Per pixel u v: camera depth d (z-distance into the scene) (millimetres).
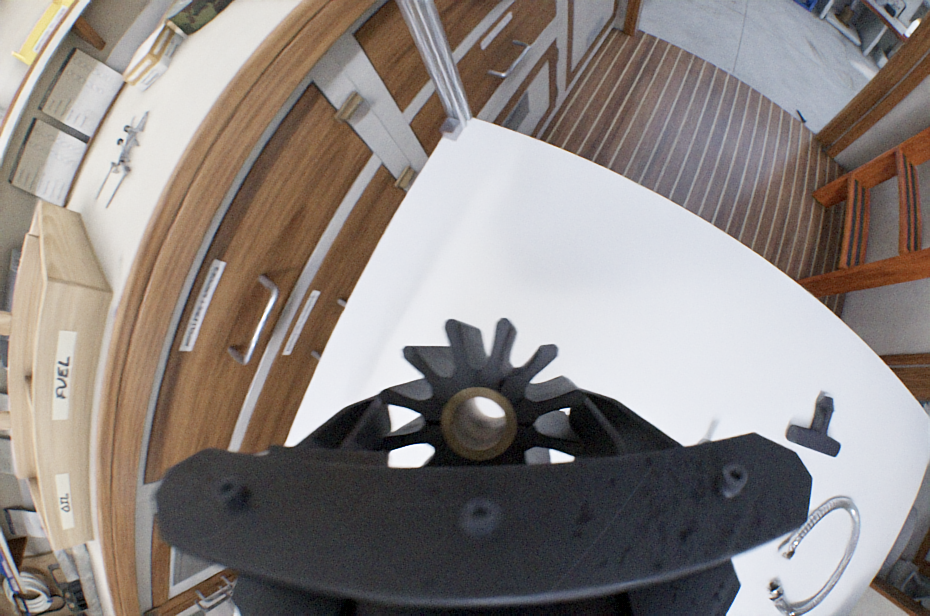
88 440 226
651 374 314
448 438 105
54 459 173
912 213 385
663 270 320
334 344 373
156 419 294
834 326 273
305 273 452
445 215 364
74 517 197
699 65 1012
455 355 106
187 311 293
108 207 250
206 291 307
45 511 147
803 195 903
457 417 114
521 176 354
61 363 178
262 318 367
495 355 104
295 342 506
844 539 233
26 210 238
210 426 393
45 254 159
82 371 208
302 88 280
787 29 923
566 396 100
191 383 335
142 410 243
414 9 198
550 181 348
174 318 280
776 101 938
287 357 503
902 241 401
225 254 311
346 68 310
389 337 362
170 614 372
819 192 847
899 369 486
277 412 541
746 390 293
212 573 508
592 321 329
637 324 321
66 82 196
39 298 191
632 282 325
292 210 371
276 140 294
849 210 647
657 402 310
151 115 252
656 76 1042
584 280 333
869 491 232
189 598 433
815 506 255
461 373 105
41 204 194
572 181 344
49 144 228
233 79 191
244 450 490
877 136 581
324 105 320
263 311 369
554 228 343
